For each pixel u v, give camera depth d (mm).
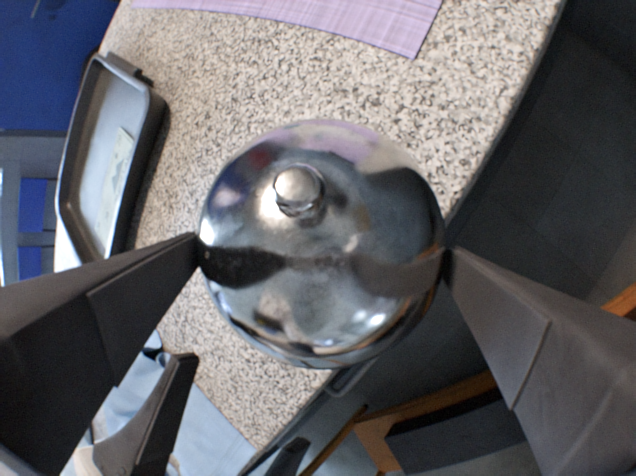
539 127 860
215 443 315
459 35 160
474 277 81
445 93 172
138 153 299
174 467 395
